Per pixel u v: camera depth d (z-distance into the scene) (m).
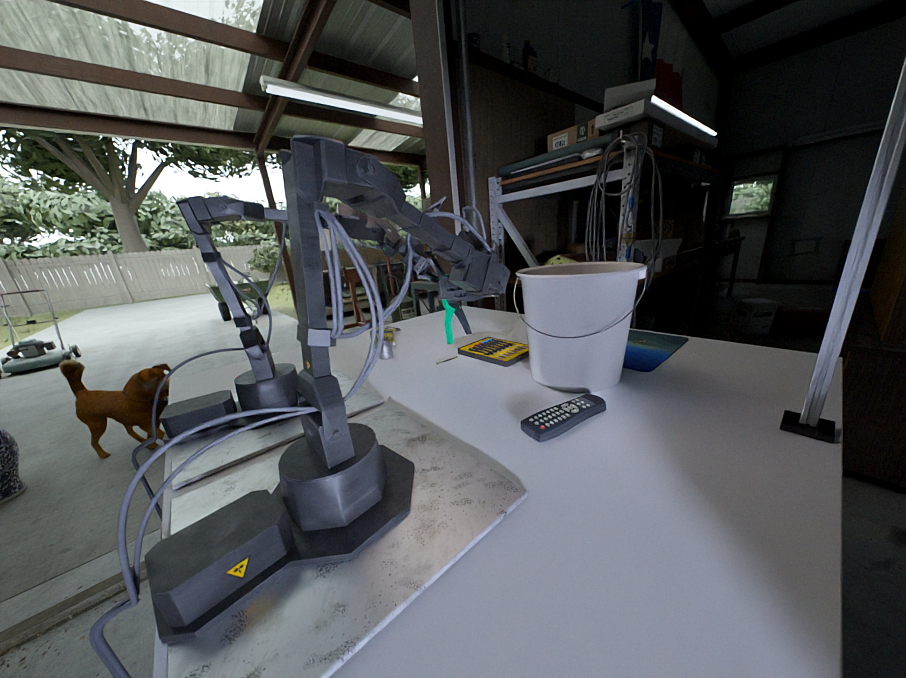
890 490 1.338
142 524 0.312
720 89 5.350
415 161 6.957
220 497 0.469
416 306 2.719
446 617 0.302
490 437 0.572
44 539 1.458
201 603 0.304
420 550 0.361
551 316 0.662
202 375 1.020
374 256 6.592
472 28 2.017
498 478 0.459
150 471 1.882
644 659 0.261
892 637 0.882
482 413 0.654
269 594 0.327
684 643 0.269
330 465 0.385
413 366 0.943
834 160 4.787
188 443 0.619
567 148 1.631
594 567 0.336
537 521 0.396
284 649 0.280
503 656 0.270
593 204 1.533
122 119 4.128
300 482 0.370
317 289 0.361
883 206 0.405
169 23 2.705
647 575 0.324
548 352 0.701
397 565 0.346
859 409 1.307
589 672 0.256
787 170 5.161
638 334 1.047
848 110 4.575
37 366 4.073
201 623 0.298
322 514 0.382
